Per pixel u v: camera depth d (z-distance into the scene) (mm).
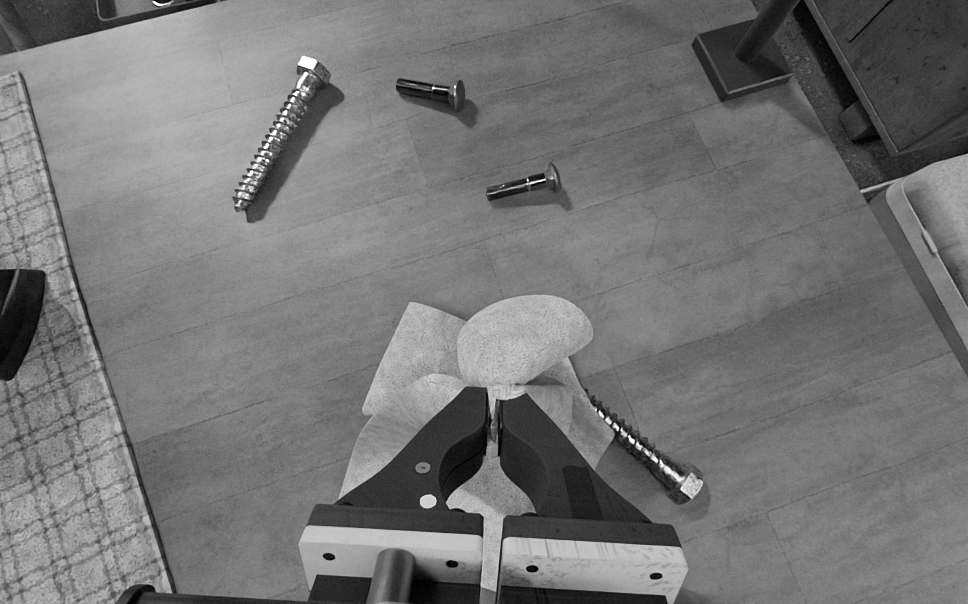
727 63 373
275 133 349
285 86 377
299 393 318
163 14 780
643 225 351
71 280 332
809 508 303
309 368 322
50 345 320
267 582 289
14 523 293
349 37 389
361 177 358
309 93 360
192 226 347
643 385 322
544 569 109
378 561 106
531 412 166
